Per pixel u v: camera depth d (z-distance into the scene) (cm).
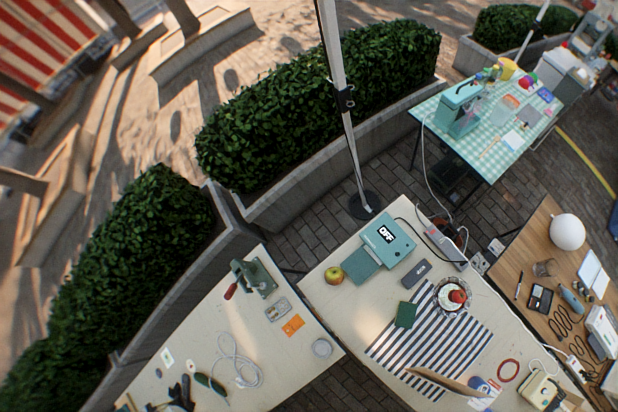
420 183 170.9
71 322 38.2
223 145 76.3
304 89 84.6
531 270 85.1
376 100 123.5
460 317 78.8
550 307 80.7
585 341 75.9
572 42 128.6
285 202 131.6
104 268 48.0
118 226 56.3
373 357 73.2
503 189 174.1
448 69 216.5
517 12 141.0
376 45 97.0
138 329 81.3
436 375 59.3
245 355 69.2
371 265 80.2
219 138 76.3
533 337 76.3
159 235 69.5
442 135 101.5
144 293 76.0
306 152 118.2
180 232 80.9
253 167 96.6
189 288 105.7
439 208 165.9
